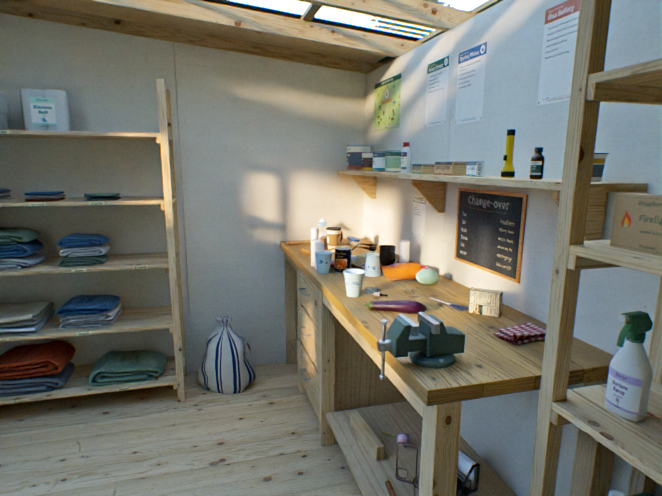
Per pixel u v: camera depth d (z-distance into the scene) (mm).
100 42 2636
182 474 2121
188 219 2955
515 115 1645
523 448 1691
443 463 1140
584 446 1318
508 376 1153
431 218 2293
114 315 2645
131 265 2555
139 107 2754
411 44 2584
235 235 3056
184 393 2766
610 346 1301
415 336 1223
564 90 1418
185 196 2923
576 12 1359
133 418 2583
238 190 3005
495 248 1782
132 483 2060
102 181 2777
